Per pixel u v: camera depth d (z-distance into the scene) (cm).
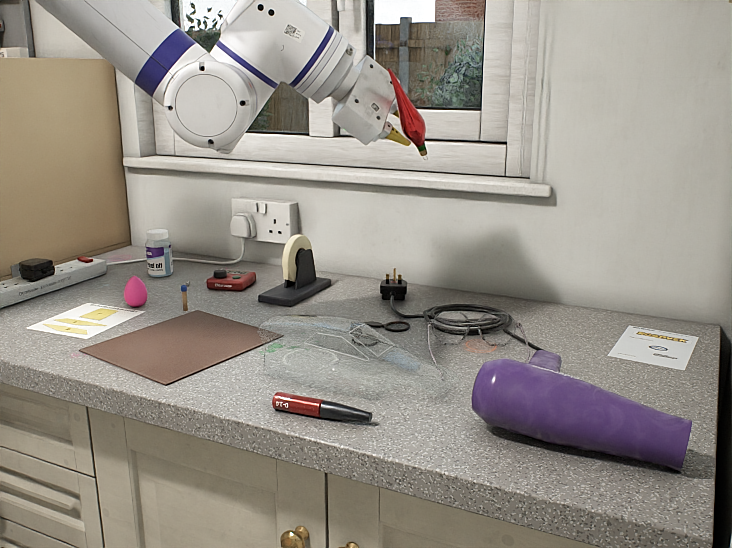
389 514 83.8
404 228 138.0
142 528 105.9
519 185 124.0
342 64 97.2
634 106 114.3
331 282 140.6
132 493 104.0
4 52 149.9
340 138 145.2
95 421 103.5
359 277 143.9
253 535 95.2
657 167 115.1
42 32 167.2
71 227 154.4
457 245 134.0
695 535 64.0
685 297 118.1
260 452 85.0
